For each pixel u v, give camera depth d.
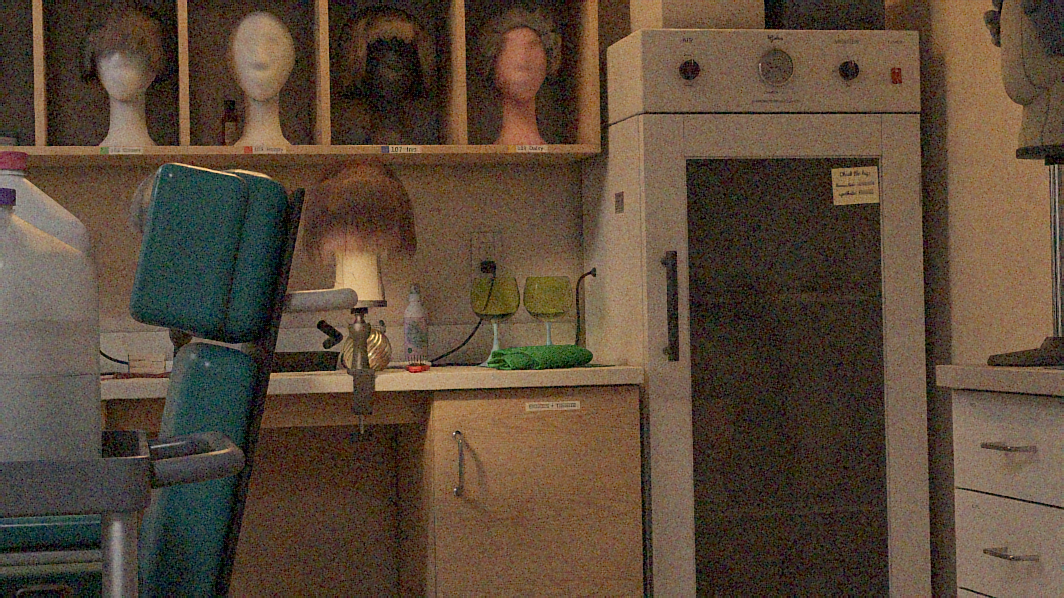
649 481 3.902
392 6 4.343
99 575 2.007
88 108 4.204
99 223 4.214
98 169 4.215
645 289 3.902
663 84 3.904
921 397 4.011
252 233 2.152
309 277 4.305
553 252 4.420
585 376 3.813
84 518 2.589
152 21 4.033
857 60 3.989
